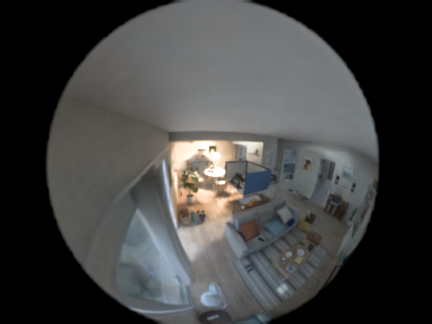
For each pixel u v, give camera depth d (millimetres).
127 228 386
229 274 1275
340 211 1469
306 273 587
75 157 97
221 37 70
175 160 5754
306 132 919
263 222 2207
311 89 139
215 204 3860
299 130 914
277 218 2285
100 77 63
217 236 2381
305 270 690
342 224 1068
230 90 290
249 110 525
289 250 1245
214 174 4936
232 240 1827
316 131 667
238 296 701
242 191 3237
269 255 1569
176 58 119
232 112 612
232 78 210
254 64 134
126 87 166
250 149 5289
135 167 588
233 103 430
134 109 373
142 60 93
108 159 289
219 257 1735
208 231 2559
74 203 69
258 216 2164
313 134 908
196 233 2466
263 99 329
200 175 6879
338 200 1634
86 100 91
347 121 139
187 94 322
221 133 3027
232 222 2143
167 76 182
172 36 57
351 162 1257
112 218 247
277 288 619
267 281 899
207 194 4584
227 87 269
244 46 86
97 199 188
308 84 126
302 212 2743
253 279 1051
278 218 2276
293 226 2075
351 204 996
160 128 1460
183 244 2055
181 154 6318
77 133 95
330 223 1564
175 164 5808
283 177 6322
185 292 763
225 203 3918
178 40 70
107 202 245
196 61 138
